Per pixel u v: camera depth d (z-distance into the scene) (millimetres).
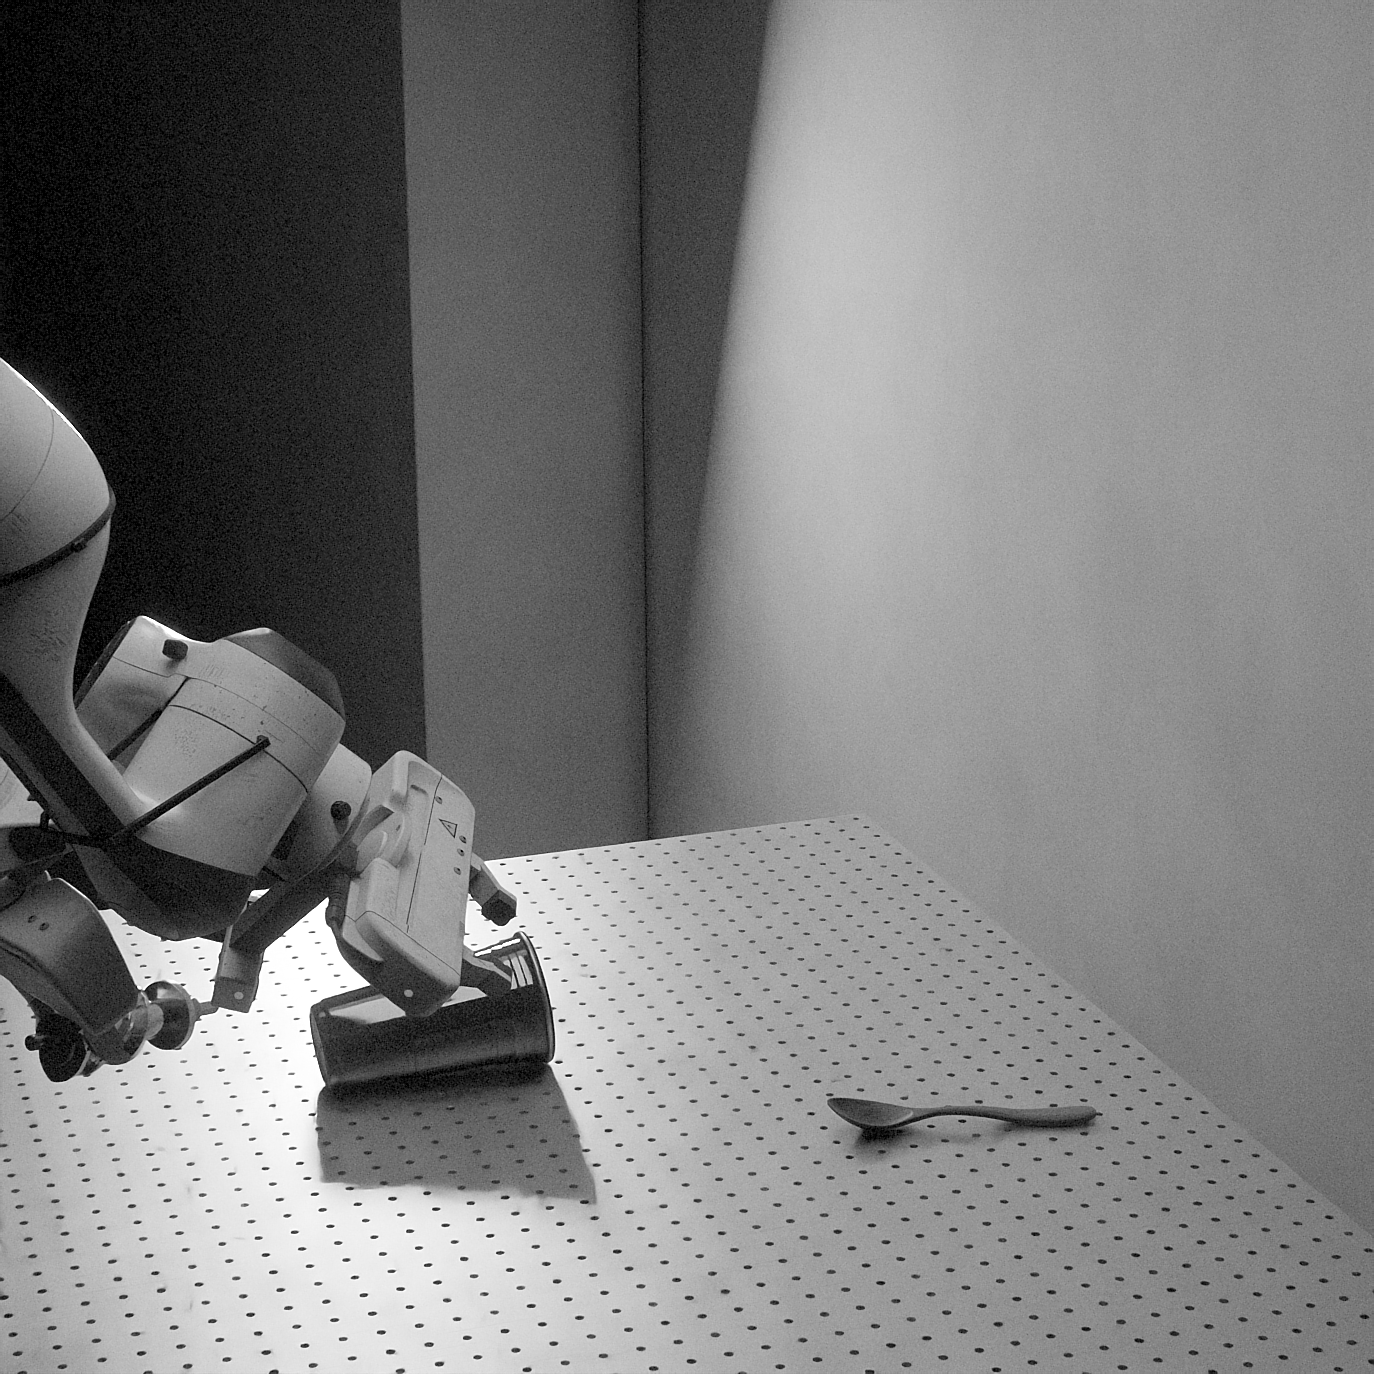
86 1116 2122
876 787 3044
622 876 2591
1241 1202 1982
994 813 2778
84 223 5799
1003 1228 1950
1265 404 2232
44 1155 2064
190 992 2343
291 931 2469
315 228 3882
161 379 5143
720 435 3364
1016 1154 2056
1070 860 2636
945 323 2758
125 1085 2180
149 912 1593
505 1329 1826
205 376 4744
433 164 3420
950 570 2810
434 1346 1804
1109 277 2443
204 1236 1944
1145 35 2339
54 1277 1889
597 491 3613
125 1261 1910
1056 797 2649
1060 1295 1861
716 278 3319
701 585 3482
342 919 1702
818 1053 2224
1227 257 2260
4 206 6852
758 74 3129
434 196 3431
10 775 1715
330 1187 2013
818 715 3175
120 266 5435
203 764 1597
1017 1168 2035
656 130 3452
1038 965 2388
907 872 2596
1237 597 2305
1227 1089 2409
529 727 3669
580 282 3528
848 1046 2236
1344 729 2178
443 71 3393
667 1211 1977
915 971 2378
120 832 1555
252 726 1607
